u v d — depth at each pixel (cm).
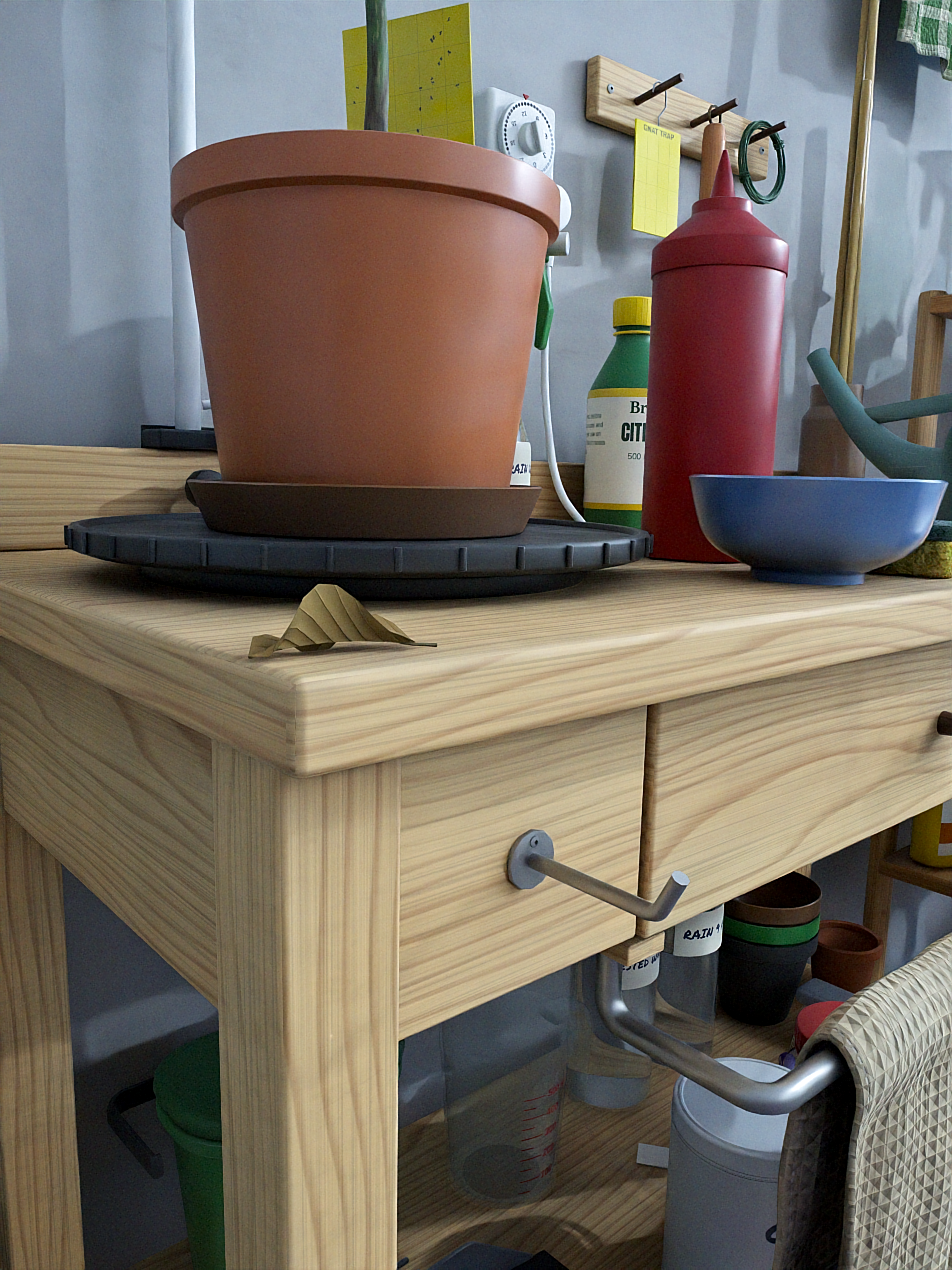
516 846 33.9
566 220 73.8
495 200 39.1
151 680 29.8
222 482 40.7
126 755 37.7
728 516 46.4
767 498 44.4
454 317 39.6
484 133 73.1
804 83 104.7
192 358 60.1
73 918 64.5
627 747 37.5
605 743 36.6
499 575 36.4
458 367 40.4
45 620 37.1
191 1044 62.9
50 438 59.5
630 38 86.9
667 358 57.1
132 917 38.8
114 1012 67.3
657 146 84.8
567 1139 78.6
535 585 40.8
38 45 56.0
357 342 38.8
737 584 46.4
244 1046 29.2
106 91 58.8
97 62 58.2
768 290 55.5
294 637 26.0
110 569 46.8
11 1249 55.9
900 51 116.5
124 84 59.4
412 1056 86.3
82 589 39.1
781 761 44.7
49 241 57.9
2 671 50.0
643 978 80.6
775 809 44.9
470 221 38.8
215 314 41.1
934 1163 43.6
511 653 27.9
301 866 27.0
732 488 45.6
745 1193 58.5
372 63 43.8
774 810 44.8
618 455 77.5
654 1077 87.1
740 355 55.5
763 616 36.3
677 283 56.1
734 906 92.7
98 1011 66.5
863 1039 39.5
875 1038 39.7
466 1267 61.6
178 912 35.2
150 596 37.5
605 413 77.7
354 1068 29.2
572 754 35.5
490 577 39.1
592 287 88.0
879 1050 39.5
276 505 39.8
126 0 58.8
